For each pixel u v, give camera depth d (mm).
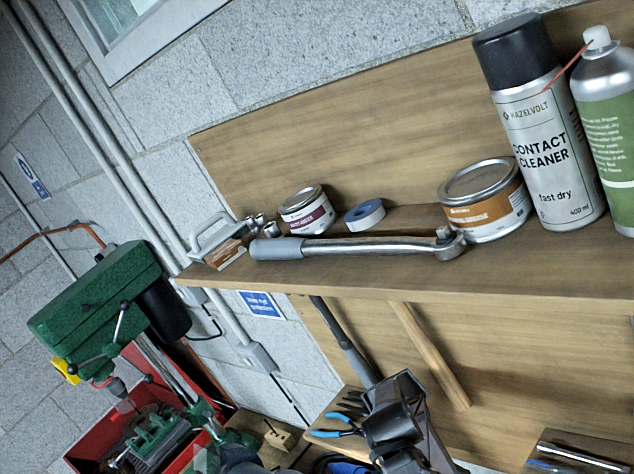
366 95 681
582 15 469
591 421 825
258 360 1448
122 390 1476
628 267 448
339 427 1136
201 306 1502
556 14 482
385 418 661
